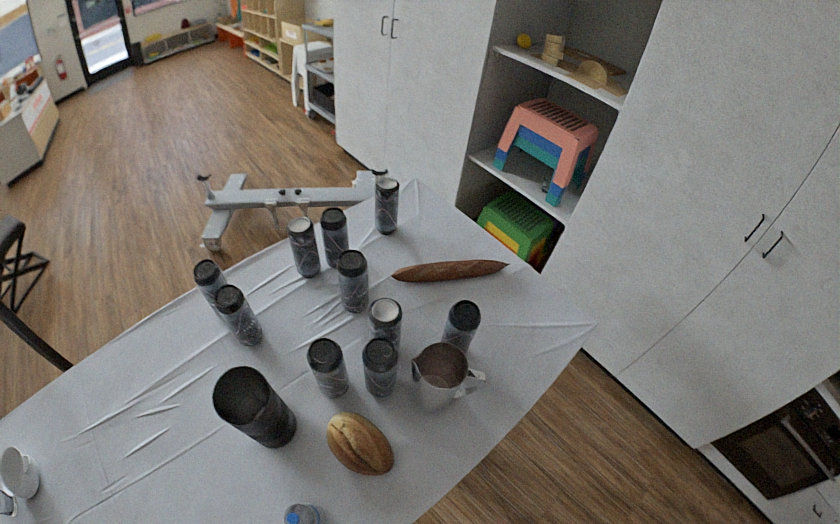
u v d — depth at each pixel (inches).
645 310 47.07
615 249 47.17
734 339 35.80
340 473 22.55
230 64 157.69
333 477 22.26
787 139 21.80
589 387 60.25
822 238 21.68
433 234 40.16
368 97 75.65
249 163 94.78
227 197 72.62
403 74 63.27
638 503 44.70
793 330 27.61
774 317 29.75
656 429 54.39
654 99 32.72
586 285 54.58
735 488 43.57
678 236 38.16
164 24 166.65
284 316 30.88
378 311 25.34
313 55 102.88
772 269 28.48
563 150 49.63
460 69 52.70
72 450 17.19
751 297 32.01
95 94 139.59
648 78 31.94
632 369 53.66
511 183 58.68
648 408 56.57
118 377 23.28
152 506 17.10
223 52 175.45
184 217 77.51
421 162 72.92
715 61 24.66
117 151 96.43
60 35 107.80
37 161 85.87
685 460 49.60
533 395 28.45
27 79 103.25
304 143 103.98
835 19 10.92
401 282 35.15
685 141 32.14
